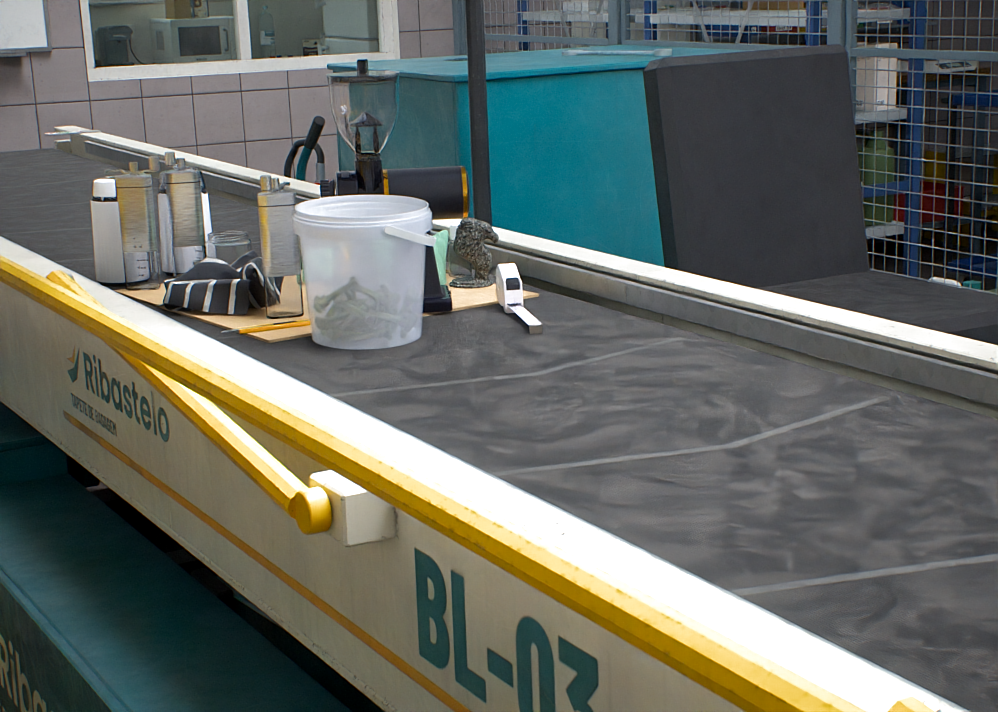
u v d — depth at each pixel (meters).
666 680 1.270
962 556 1.501
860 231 3.338
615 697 1.339
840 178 3.313
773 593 1.428
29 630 2.375
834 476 1.735
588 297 2.803
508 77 3.496
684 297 2.452
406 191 2.561
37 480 2.973
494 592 1.495
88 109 6.634
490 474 1.645
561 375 2.190
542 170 3.584
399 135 3.707
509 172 3.547
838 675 1.140
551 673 1.424
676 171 3.144
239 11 6.903
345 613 1.803
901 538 1.550
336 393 2.140
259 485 1.721
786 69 3.249
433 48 7.285
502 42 7.439
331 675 2.255
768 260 3.236
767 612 1.282
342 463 1.432
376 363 2.292
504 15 7.420
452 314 2.591
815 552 1.521
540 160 3.578
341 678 2.225
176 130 6.813
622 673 1.324
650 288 2.527
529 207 3.586
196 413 1.864
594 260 2.705
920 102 5.651
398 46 7.216
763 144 3.227
